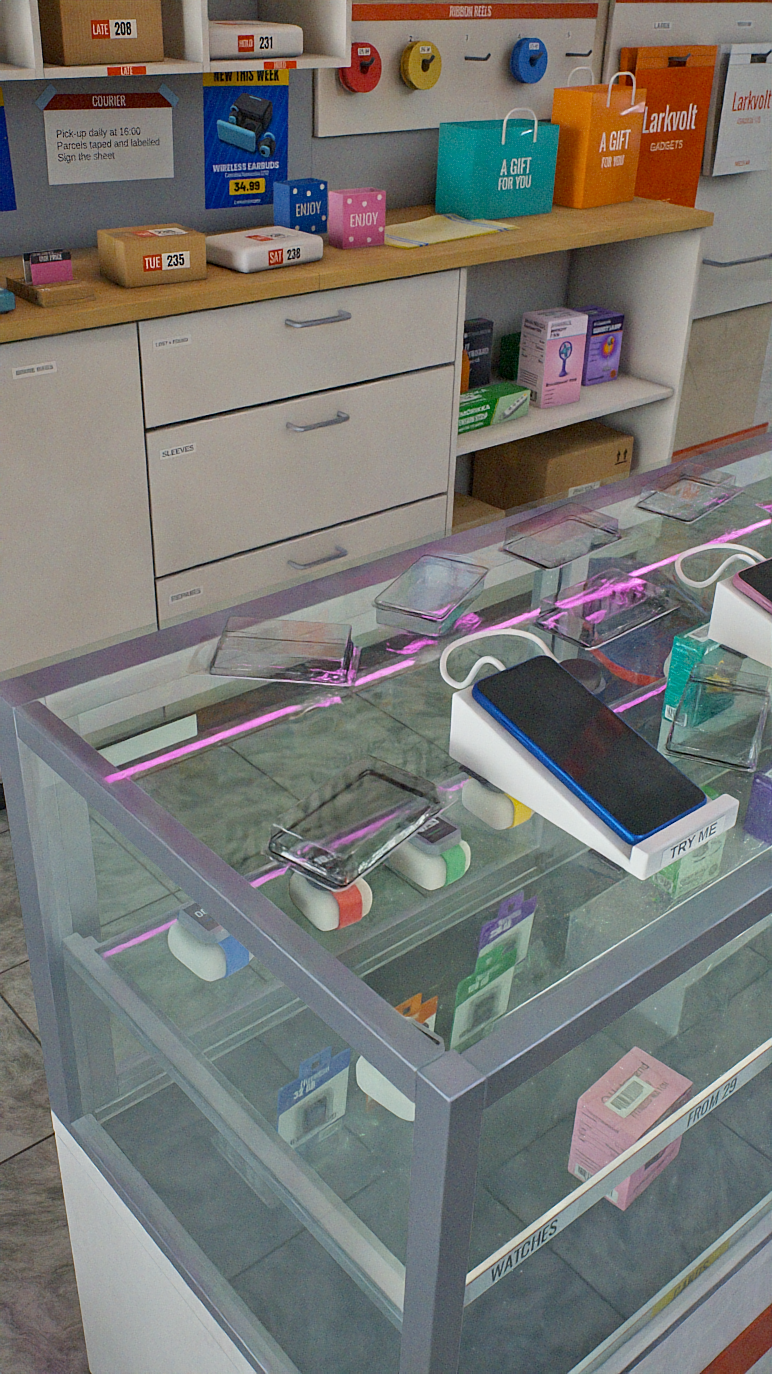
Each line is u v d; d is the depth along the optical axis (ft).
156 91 7.791
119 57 6.766
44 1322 4.995
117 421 7.078
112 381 6.958
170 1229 3.436
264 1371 3.110
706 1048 4.124
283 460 7.956
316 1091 3.565
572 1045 2.246
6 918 7.001
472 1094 2.082
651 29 10.222
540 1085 3.969
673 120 10.517
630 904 4.728
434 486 8.928
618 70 10.169
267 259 7.465
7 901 7.122
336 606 3.578
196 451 7.502
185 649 3.287
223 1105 2.949
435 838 3.612
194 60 7.022
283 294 7.394
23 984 6.573
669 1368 3.396
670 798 2.618
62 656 7.475
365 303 7.874
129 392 7.053
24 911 3.432
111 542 7.375
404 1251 3.454
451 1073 2.092
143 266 7.033
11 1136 5.751
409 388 8.400
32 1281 5.144
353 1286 3.360
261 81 8.219
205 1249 3.439
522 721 2.701
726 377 12.952
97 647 7.612
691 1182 3.677
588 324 10.080
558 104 9.380
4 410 6.619
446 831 3.642
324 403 7.984
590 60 9.933
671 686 4.422
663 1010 4.265
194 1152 3.709
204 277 7.267
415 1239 2.283
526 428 9.378
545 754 2.642
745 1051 4.119
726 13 10.707
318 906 3.436
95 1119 3.745
